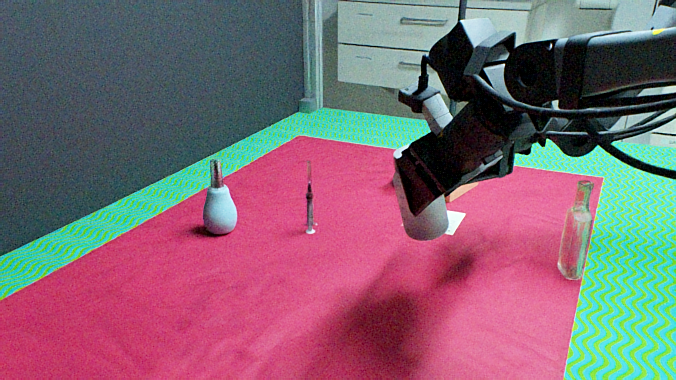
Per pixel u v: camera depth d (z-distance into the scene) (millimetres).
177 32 1273
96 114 1118
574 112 511
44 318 848
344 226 1112
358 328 828
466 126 670
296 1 1687
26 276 947
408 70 2970
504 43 680
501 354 785
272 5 1581
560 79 560
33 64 993
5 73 955
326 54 3575
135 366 757
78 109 1081
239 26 1465
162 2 1222
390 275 956
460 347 796
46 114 1027
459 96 693
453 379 740
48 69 1017
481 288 927
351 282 935
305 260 996
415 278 949
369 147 1521
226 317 849
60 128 1055
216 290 911
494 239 1075
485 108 651
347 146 1526
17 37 963
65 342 800
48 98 1025
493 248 1044
